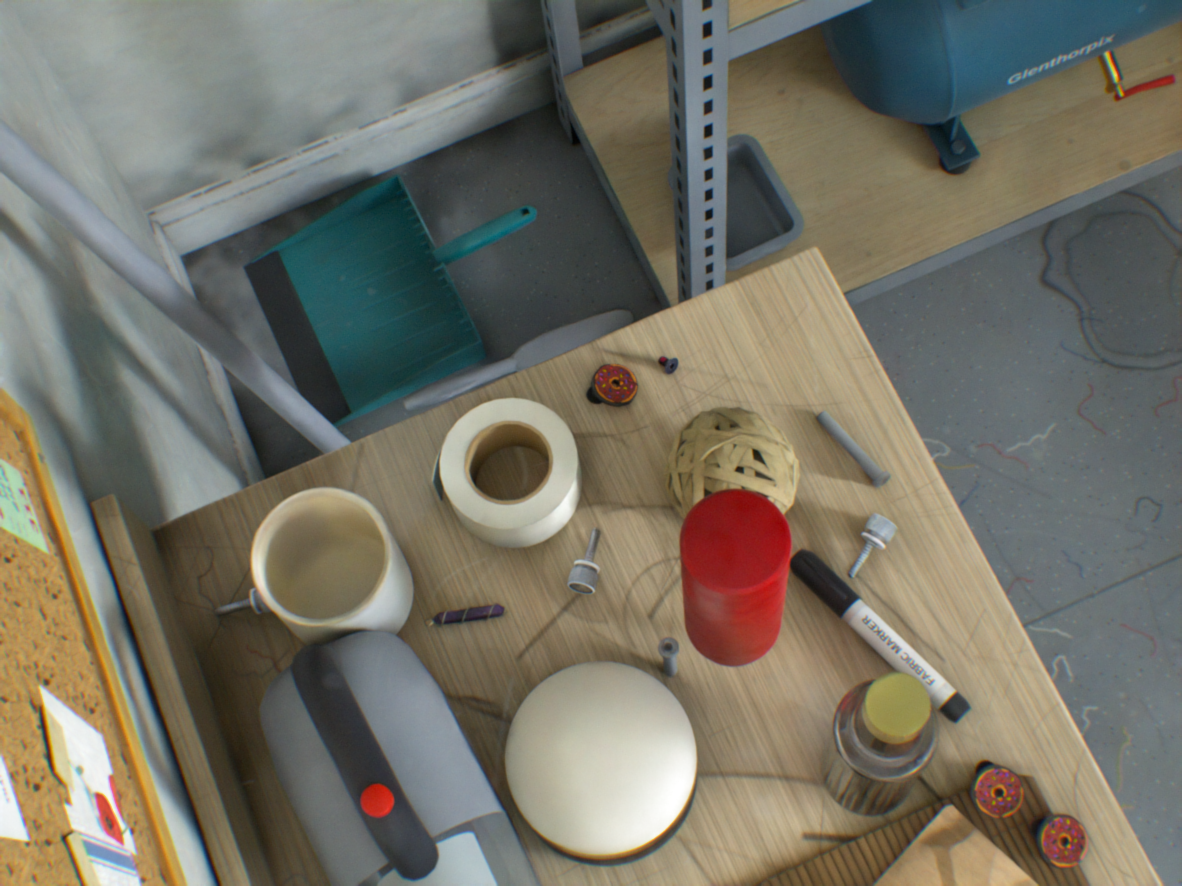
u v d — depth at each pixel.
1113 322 2.042
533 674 1.068
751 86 2.072
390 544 1.001
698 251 1.710
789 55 2.083
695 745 0.993
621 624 1.075
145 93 1.871
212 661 1.085
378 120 2.091
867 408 1.112
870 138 2.036
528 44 2.081
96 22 1.743
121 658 0.974
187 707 1.004
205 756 0.994
